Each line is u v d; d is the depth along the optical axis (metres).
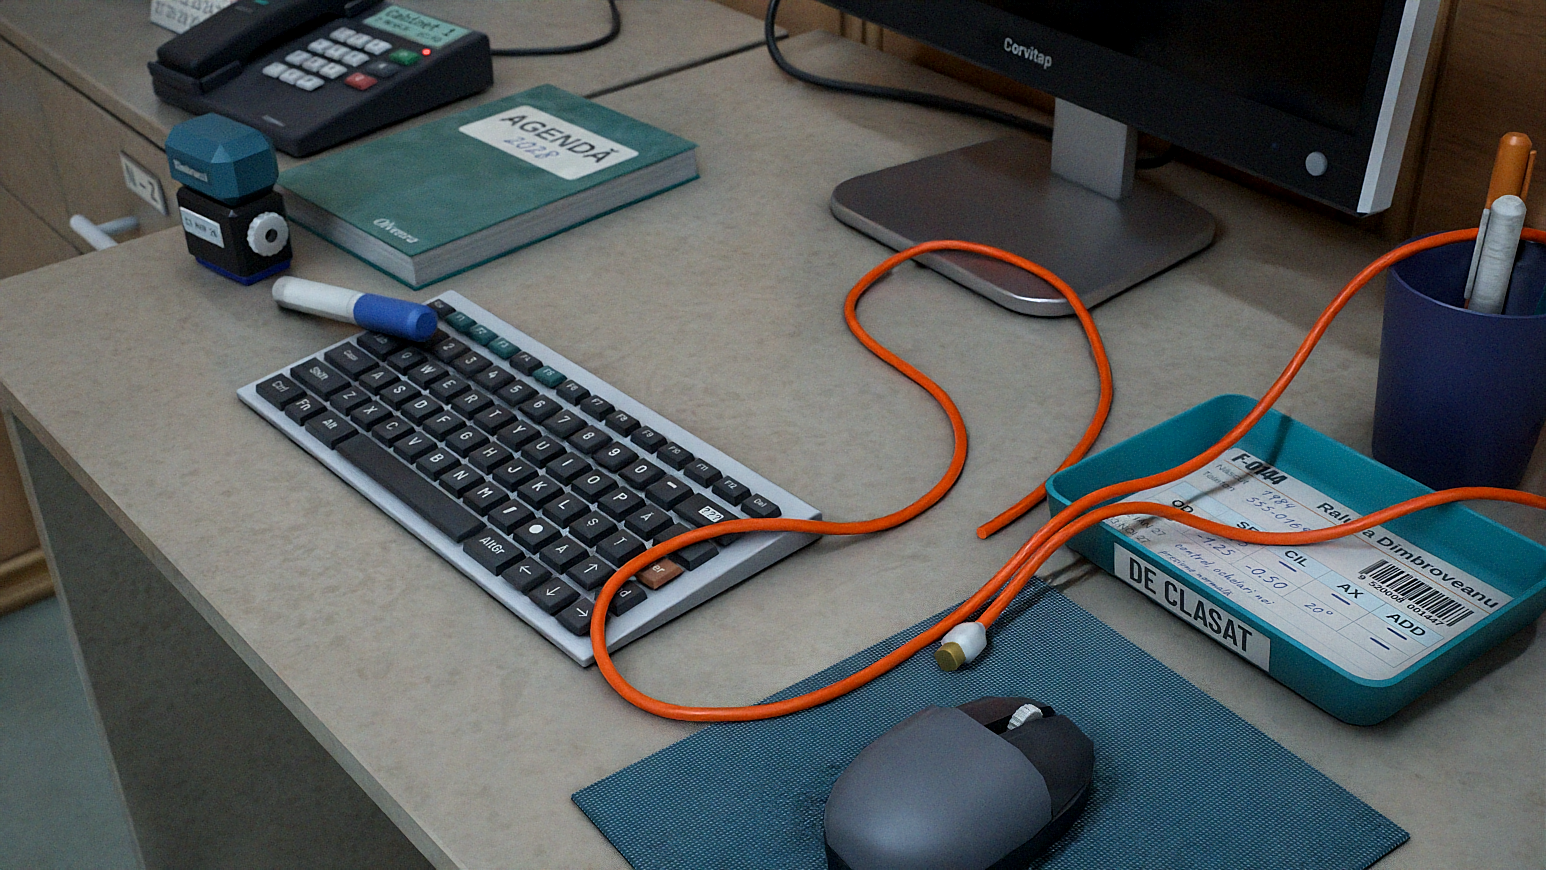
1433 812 0.606
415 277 0.950
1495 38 0.903
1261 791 0.612
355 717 0.658
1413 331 0.736
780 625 0.700
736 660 0.682
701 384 0.862
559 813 0.613
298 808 1.247
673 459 0.771
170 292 0.956
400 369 0.852
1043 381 0.858
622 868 0.591
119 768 1.132
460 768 0.634
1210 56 0.849
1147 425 0.822
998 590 0.712
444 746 0.644
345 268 0.976
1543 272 0.764
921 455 0.804
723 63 1.239
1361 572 0.714
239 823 1.217
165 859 1.187
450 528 0.741
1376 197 0.804
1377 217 0.999
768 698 0.658
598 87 1.205
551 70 1.234
